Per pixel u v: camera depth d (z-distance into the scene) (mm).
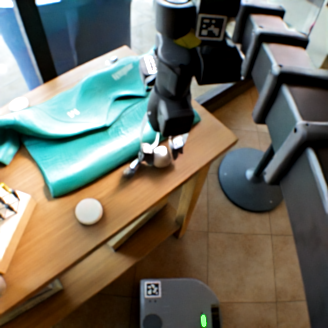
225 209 1335
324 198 124
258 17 224
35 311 870
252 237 1261
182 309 932
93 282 951
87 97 627
